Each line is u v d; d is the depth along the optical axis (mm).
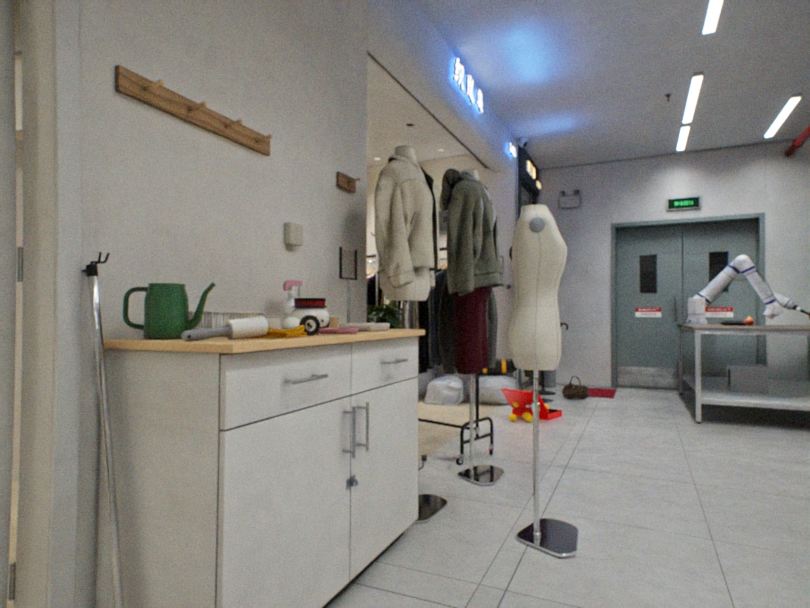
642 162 6837
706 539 2311
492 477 3074
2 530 1349
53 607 1323
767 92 4918
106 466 1335
